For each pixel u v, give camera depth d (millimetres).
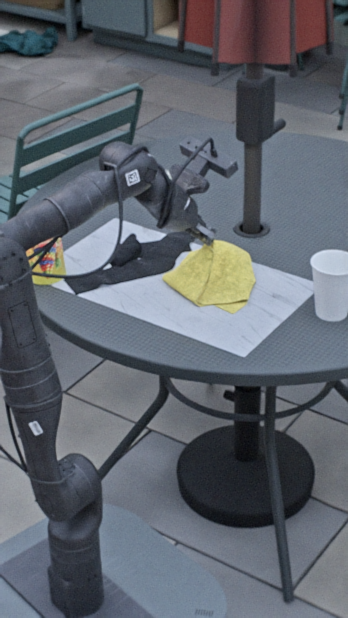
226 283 2215
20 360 1784
